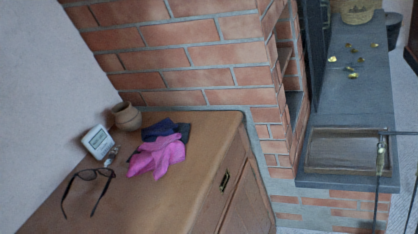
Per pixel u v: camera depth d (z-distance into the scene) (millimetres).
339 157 1214
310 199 1263
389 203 1166
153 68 929
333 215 1312
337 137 1301
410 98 2031
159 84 972
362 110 1414
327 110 1463
